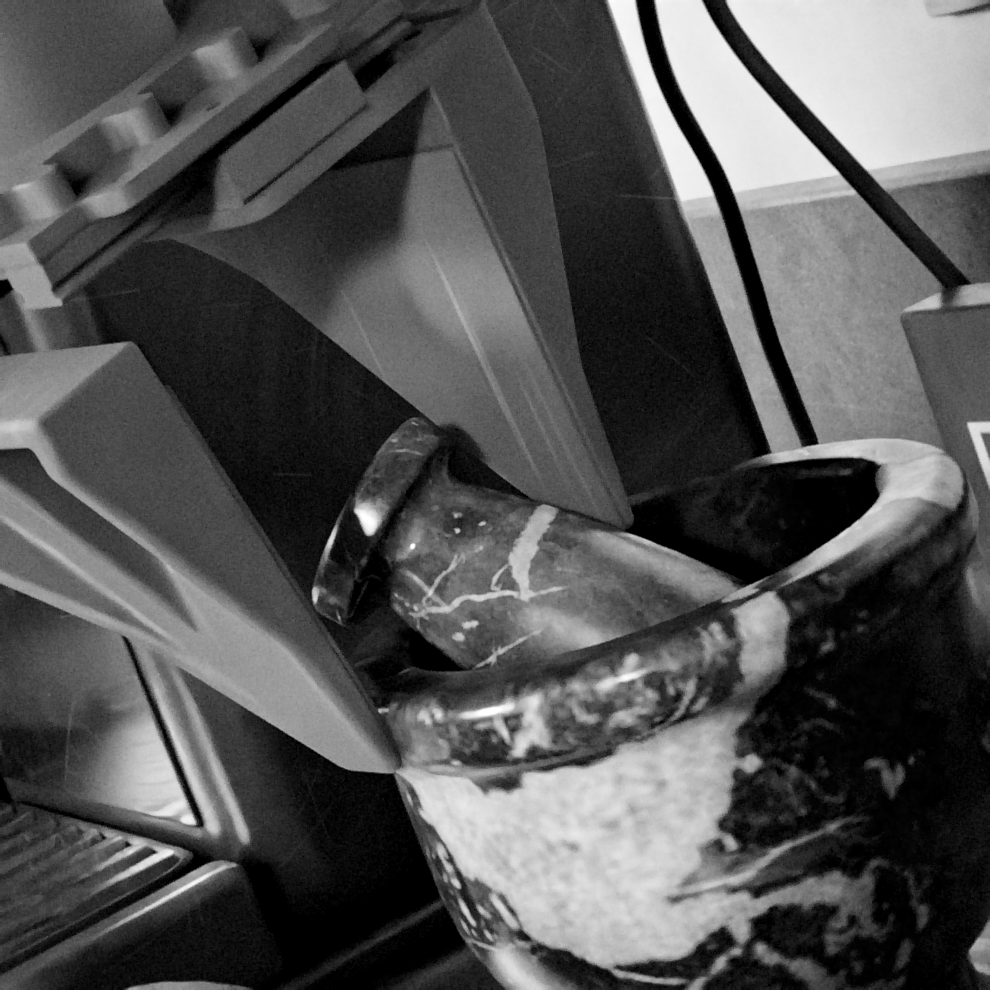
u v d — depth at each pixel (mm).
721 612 381
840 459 445
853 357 795
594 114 610
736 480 462
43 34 391
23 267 373
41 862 624
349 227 439
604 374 610
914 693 395
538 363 428
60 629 607
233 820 575
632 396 614
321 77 398
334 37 399
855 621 384
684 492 466
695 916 390
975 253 724
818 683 386
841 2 765
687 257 623
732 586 425
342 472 579
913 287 755
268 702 408
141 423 372
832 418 819
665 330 618
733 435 627
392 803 584
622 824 389
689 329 621
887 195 639
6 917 589
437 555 427
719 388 626
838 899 391
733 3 812
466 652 429
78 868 612
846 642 384
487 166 418
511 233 422
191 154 380
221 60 398
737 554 465
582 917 397
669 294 619
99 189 377
